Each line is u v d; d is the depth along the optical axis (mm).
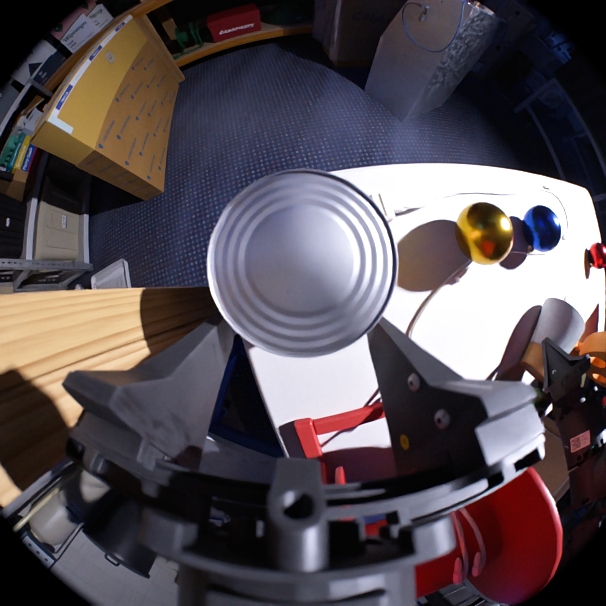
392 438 78
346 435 193
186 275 913
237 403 955
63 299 62
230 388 949
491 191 173
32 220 399
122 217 887
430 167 175
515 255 181
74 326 67
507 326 186
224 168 878
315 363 187
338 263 81
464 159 868
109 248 898
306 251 81
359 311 83
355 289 83
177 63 648
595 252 148
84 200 798
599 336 102
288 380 189
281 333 83
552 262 181
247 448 294
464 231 147
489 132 844
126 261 899
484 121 836
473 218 136
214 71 814
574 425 66
